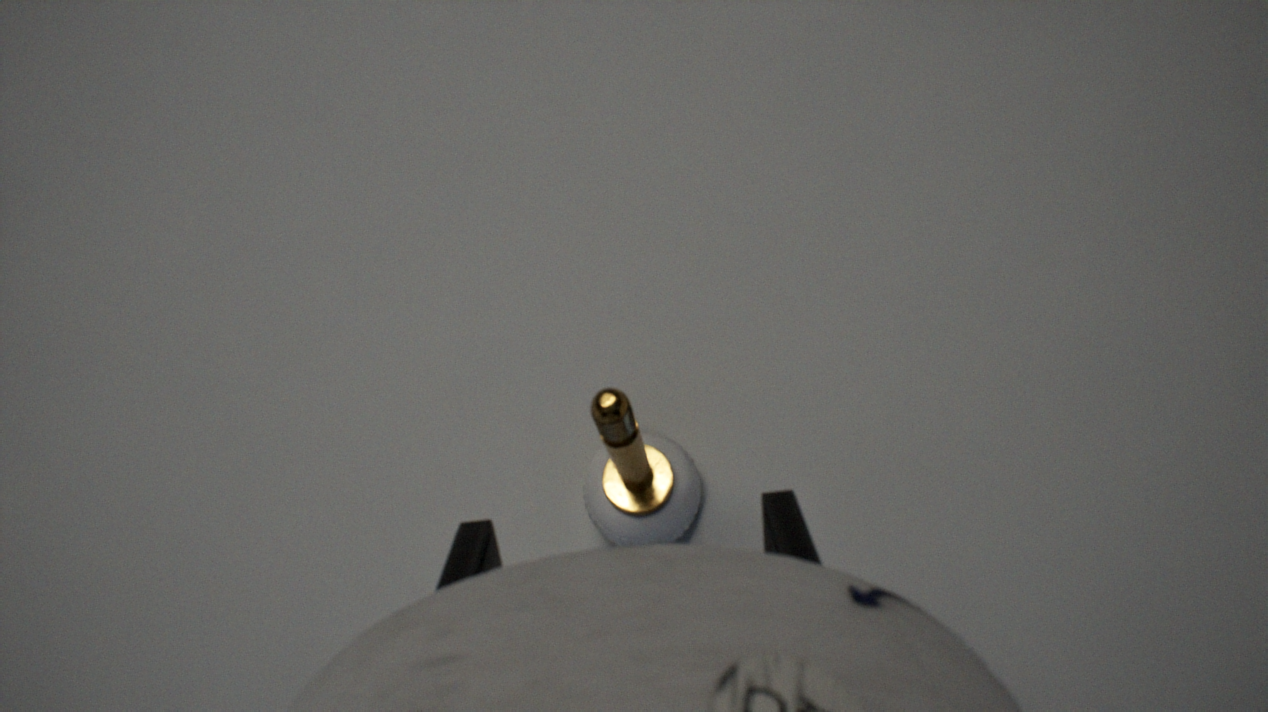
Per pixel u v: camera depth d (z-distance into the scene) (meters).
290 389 0.168
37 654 0.146
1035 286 0.157
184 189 0.202
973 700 0.053
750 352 0.158
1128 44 0.185
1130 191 0.165
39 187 0.209
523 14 0.218
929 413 0.147
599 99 0.198
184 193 0.201
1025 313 0.154
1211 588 0.127
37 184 0.210
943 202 0.170
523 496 0.149
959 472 0.141
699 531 0.142
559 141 0.193
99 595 0.150
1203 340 0.147
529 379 0.161
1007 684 0.124
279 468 0.159
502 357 0.165
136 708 0.139
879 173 0.176
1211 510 0.132
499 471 0.152
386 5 0.228
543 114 0.198
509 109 0.201
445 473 0.154
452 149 0.196
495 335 0.168
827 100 0.188
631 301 0.168
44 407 0.174
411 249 0.182
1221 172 0.164
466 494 0.151
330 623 0.142
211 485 0.159
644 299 0.167
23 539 0.158
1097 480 0.137
